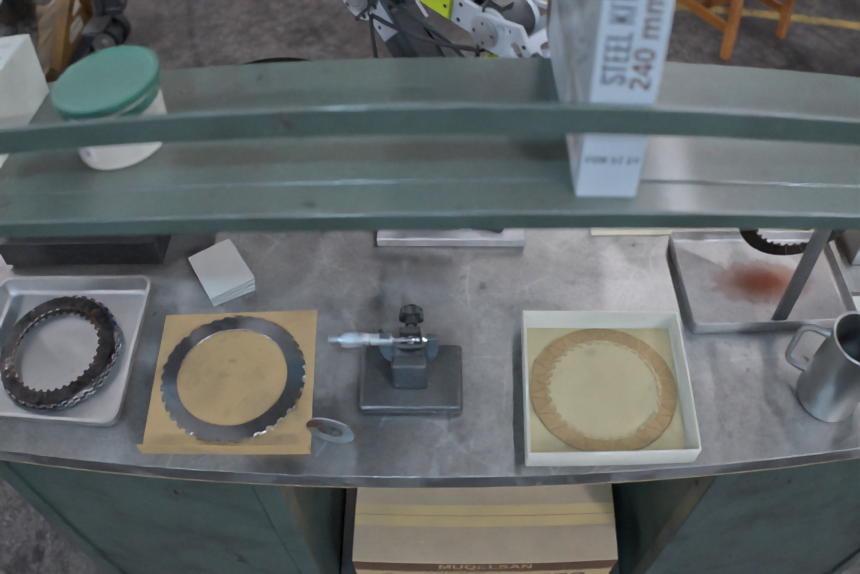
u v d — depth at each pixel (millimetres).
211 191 585
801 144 615
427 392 937
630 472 873
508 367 978
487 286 1070
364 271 1094
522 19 867
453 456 893
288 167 601
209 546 1224
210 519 1119
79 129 505
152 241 1068
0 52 625
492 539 1342
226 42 3211
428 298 1058
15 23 2967
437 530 1358
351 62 702
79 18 3163
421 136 623
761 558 1321
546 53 871
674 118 497
